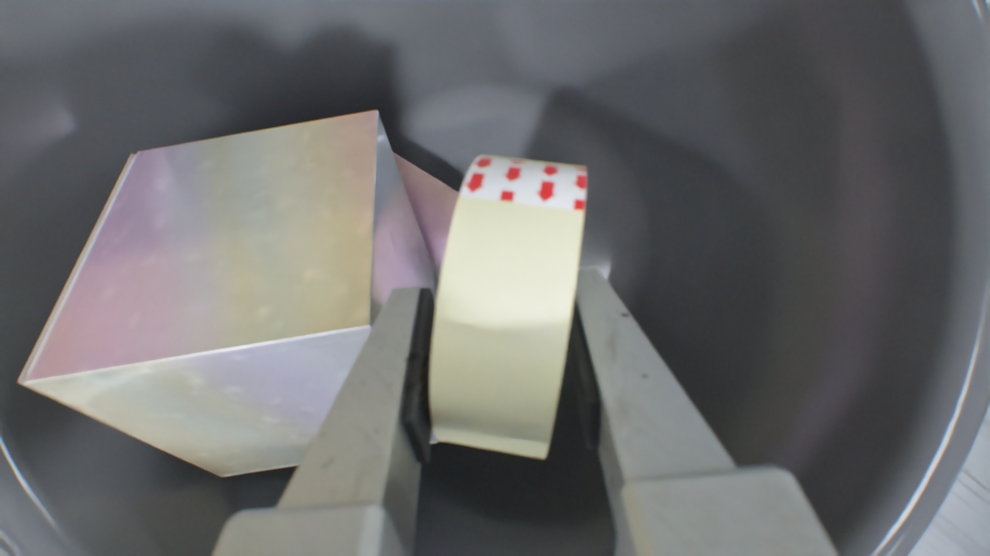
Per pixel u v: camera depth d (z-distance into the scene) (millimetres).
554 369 69
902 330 153
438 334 70
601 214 375
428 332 90
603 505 237
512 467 296
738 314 238
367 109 340
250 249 160
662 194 320
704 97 236
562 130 370
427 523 252
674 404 66
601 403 70
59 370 141
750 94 207
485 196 75
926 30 135
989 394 136
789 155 199
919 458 140
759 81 199
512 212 73
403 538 67
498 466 299
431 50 309
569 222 72
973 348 136
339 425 70
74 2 174
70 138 193
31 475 170
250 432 187
